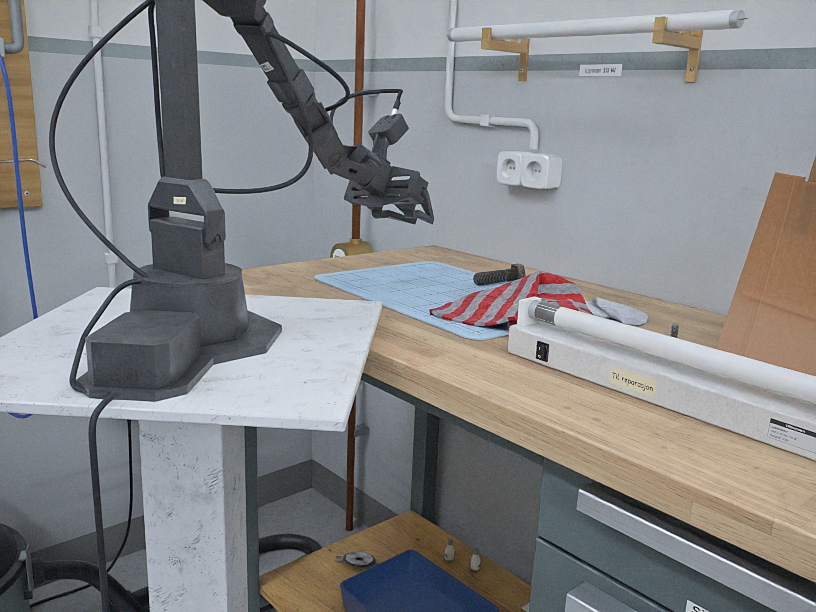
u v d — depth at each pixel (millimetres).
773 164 1145
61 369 774
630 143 1323
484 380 888
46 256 1648
